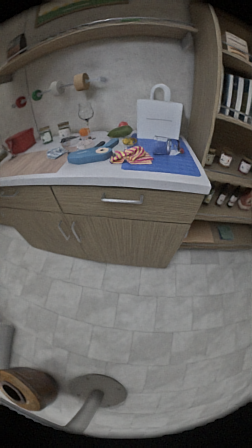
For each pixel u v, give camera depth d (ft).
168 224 2.041
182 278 3.500
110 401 1.080
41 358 1.878
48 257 4.040
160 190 1.595
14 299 2.977
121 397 1.206
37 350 2.033
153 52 1.305
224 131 2.179
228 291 3.008
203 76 1.194
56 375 1.572
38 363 1.729
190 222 1.934
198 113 1.755
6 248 4.186
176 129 2.045
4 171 1.918
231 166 2.348
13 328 2.275
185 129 2.443
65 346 2.283
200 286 3.274
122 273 3.719
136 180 1.487
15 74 1.441
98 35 0.942
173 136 2.156
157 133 2.170
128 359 2.122
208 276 3.432
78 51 1.317
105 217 2.131
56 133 2.841
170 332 2.545
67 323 2.742
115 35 1.002
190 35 0.629
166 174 1.504
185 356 2.005
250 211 2.865
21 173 1.748
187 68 1.434
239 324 2.226
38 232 2.936
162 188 1.513
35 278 3.538
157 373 1.765
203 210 2.954
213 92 1.105
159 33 0.842
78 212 2.121
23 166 1.907
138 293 3.325
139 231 2.274
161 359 2.053
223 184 3.177
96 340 2.481
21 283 3.371
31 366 1.580
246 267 3.373
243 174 2.169
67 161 1.828
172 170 1.548
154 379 1.636
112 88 2.007
